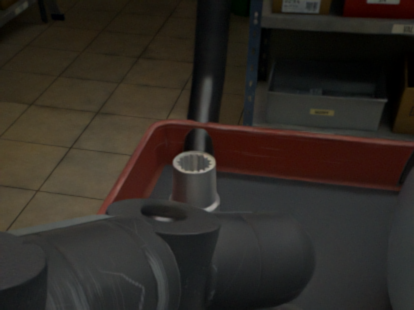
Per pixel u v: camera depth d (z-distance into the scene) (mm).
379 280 285
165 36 2766
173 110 2181
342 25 1544
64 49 2636
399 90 1782
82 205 1708
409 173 210
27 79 2387
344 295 277
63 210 1688
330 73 1940
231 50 2630
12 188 1776
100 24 2883
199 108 348
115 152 1945
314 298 275
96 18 2946
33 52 2604
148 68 2480
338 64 1913
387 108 1891
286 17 1560
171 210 95
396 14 1518
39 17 2946
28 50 2621
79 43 2692
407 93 1667
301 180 355
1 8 2551
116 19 2938
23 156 1922
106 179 1817
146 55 2589
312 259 105
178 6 3090
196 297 93
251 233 97
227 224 96
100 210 280
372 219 323
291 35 1955
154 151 354
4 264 62
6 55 2573
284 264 100
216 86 348
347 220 323
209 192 288
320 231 315
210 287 94
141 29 2834
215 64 343
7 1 2575
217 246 93
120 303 74
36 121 2111
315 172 354
